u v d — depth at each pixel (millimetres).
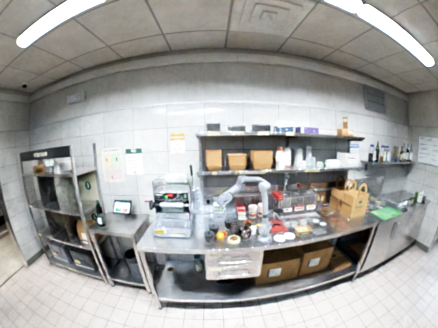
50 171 1452
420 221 1421
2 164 1097
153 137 1779
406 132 1887
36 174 1331
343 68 1706
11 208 1217
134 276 1683
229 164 1580
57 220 1668
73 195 1711
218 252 1250
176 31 1247
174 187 1637
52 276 1352
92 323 957
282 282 1556
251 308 1441
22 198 1484
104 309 1202
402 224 1368
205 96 1734
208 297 1419
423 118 1485
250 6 907
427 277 799
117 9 765
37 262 1452
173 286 1547
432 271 809
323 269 1621
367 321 832
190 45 1548
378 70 1459
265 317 1298
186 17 1049
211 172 1550
